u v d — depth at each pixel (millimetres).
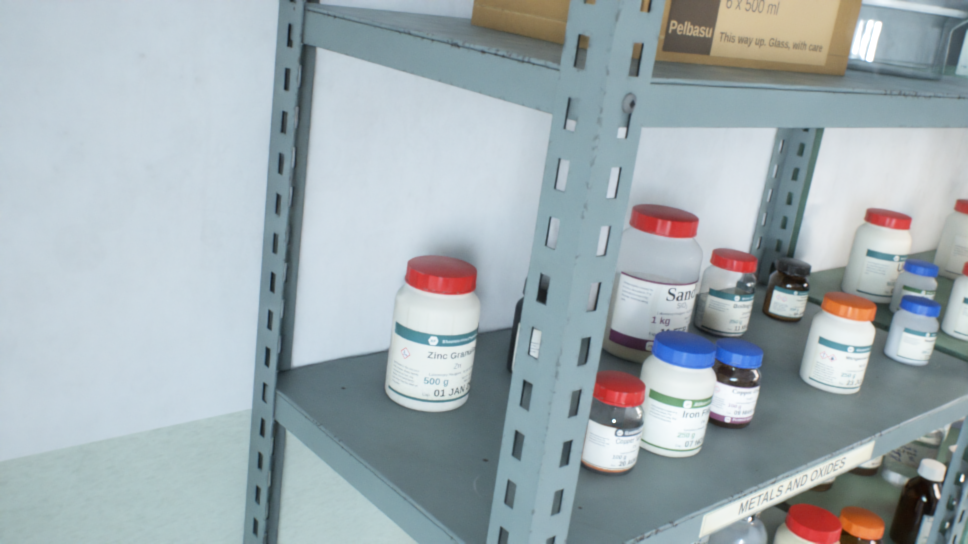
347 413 889
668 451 891
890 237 1461
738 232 1445
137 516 910
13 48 712
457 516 749
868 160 1642
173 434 908
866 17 1491
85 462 857
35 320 787
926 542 1349
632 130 590
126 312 838
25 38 715
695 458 900
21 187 747
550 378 622
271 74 857
